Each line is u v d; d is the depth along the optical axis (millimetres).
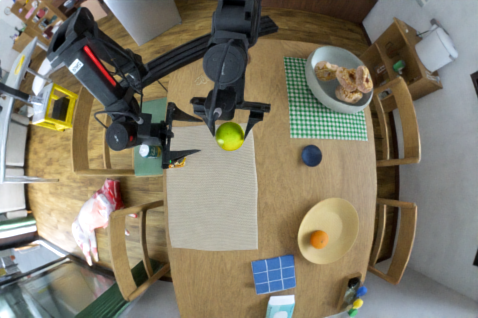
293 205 538
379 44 944
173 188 542
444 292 329
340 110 502
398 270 457
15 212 860
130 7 836
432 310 284
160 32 1275
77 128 511
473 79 275
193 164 549
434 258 596
